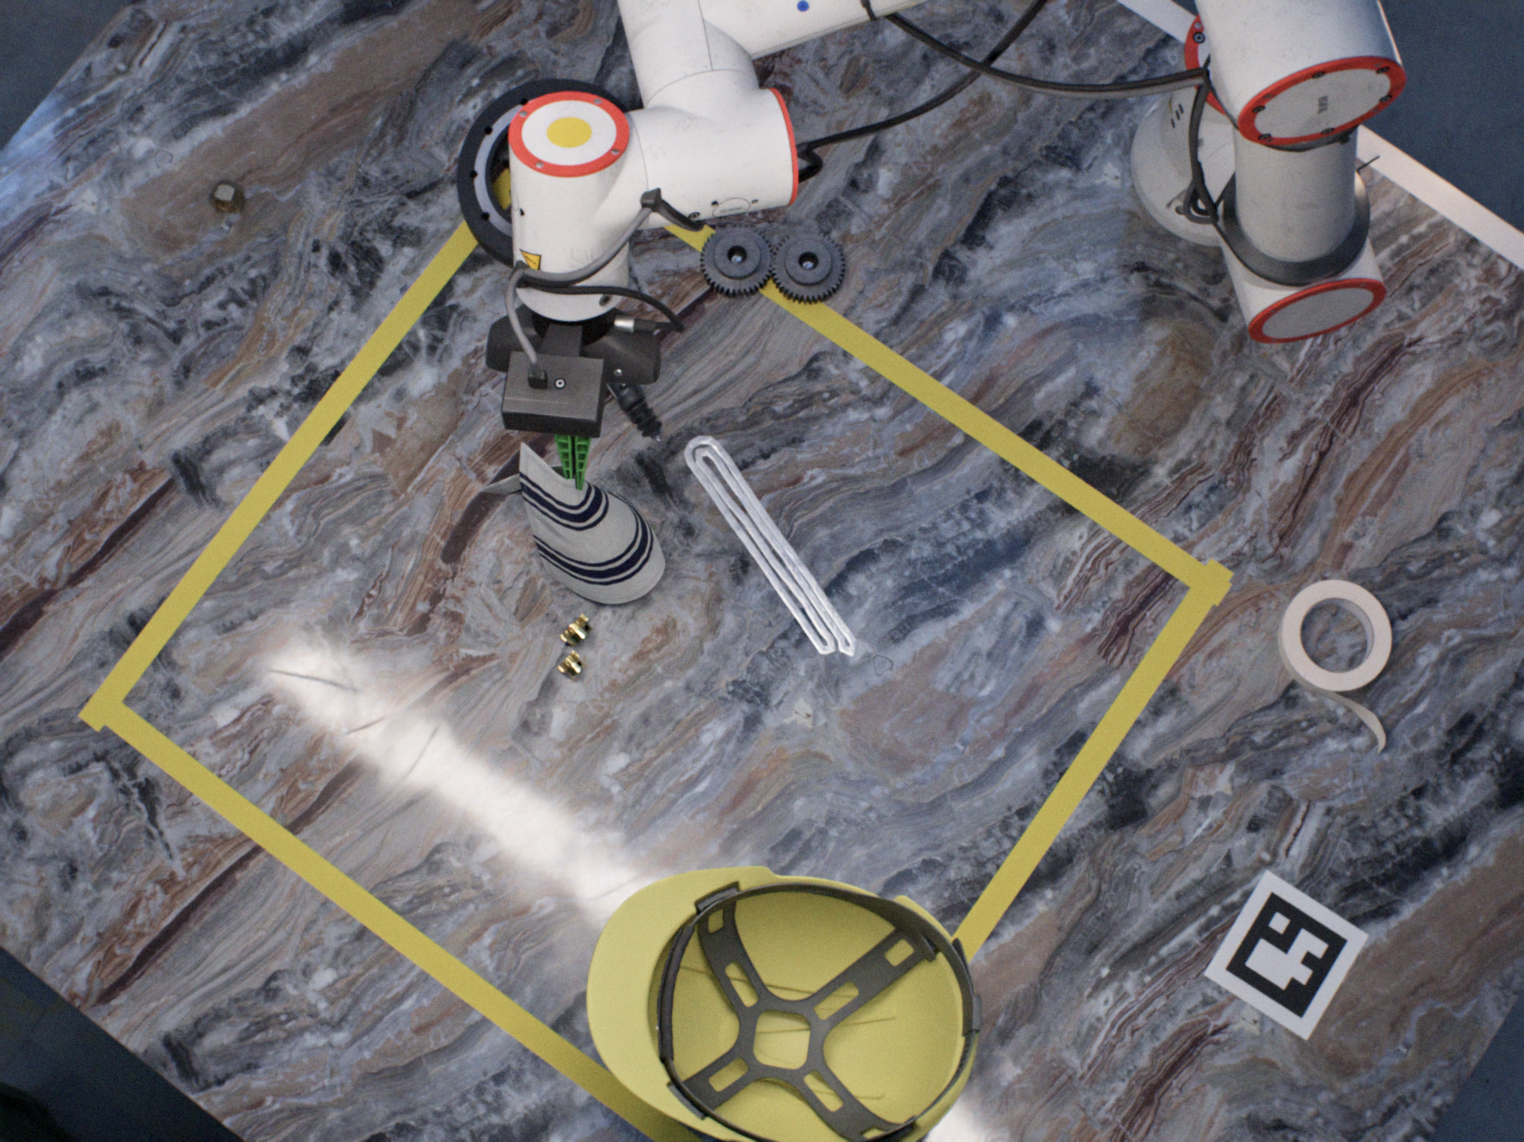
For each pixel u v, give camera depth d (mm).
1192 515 2232
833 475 2241
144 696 2191
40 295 2287
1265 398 2260
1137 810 2165
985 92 2336
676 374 2265
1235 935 2138
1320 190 1901
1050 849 2157
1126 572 2219
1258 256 2046
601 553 2124
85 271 2292
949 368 2266
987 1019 2121
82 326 2279
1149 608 2211
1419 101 3331
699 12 1799
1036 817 2164
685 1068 2072
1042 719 2186
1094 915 2143
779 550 2218
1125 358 2269
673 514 2232
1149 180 2278
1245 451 2247
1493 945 2134
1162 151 2248
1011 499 2236
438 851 2157
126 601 2213
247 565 2221
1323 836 2159
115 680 2194
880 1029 2097
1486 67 3345
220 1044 2114
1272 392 2261
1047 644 2202
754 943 2096
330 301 2284
